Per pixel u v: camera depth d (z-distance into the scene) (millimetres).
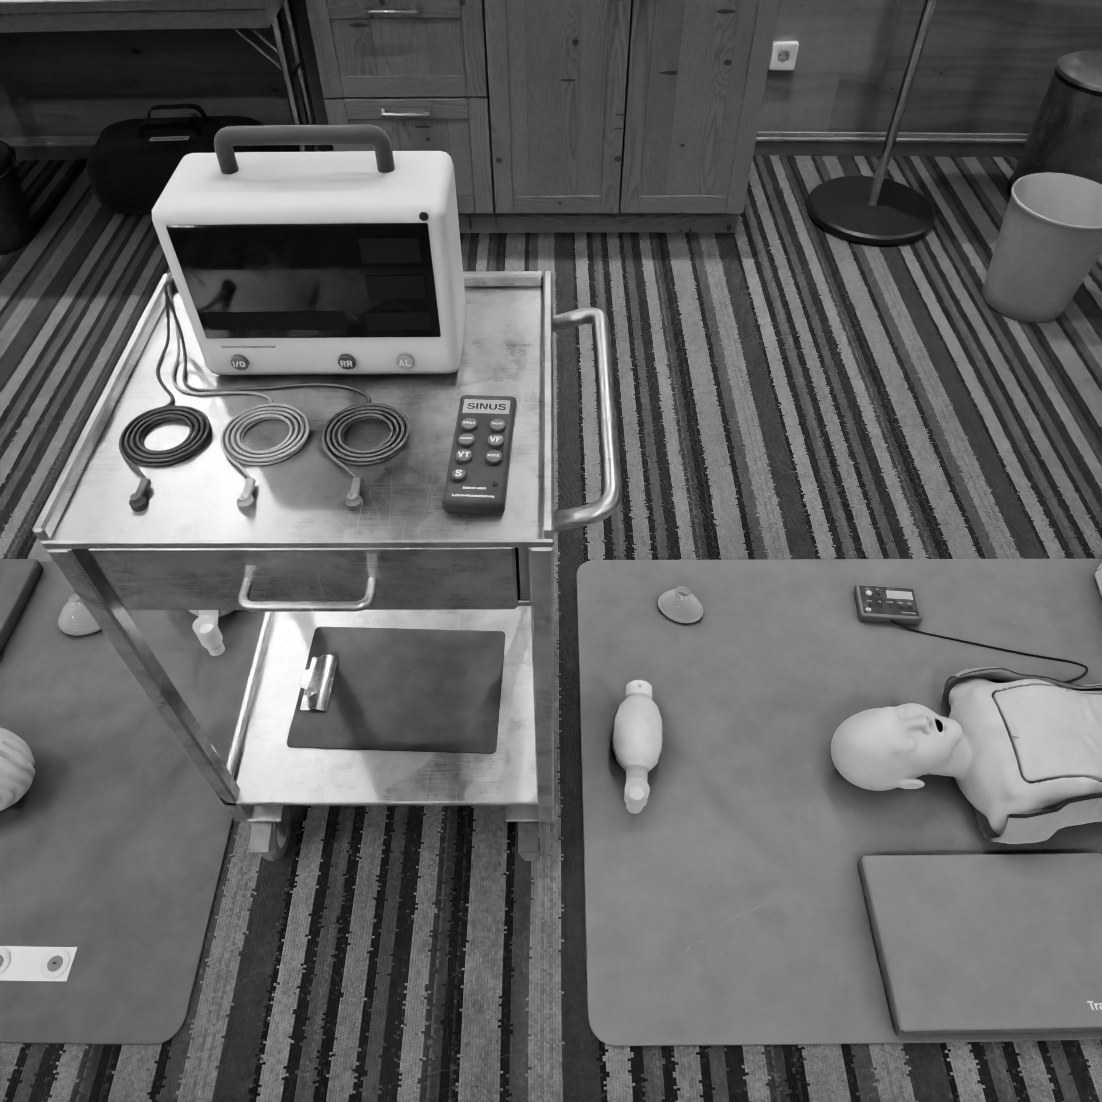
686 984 1305
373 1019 1280
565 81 2302
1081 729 1409
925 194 2869
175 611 1757
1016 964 1288
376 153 858
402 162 885
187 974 1314
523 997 1299
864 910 1374
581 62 2265
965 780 1458
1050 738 1392
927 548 1871
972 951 1300
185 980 1308
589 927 1359
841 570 1824
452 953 1340
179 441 922
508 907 1385
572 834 1463
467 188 2531
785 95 2899
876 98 2905
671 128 2398
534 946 1347
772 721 1594
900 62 2817
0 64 2807
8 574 1774
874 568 1827
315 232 841
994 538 1889
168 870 1417
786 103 2919
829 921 1364
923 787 1509
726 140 2423
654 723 1504
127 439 914
